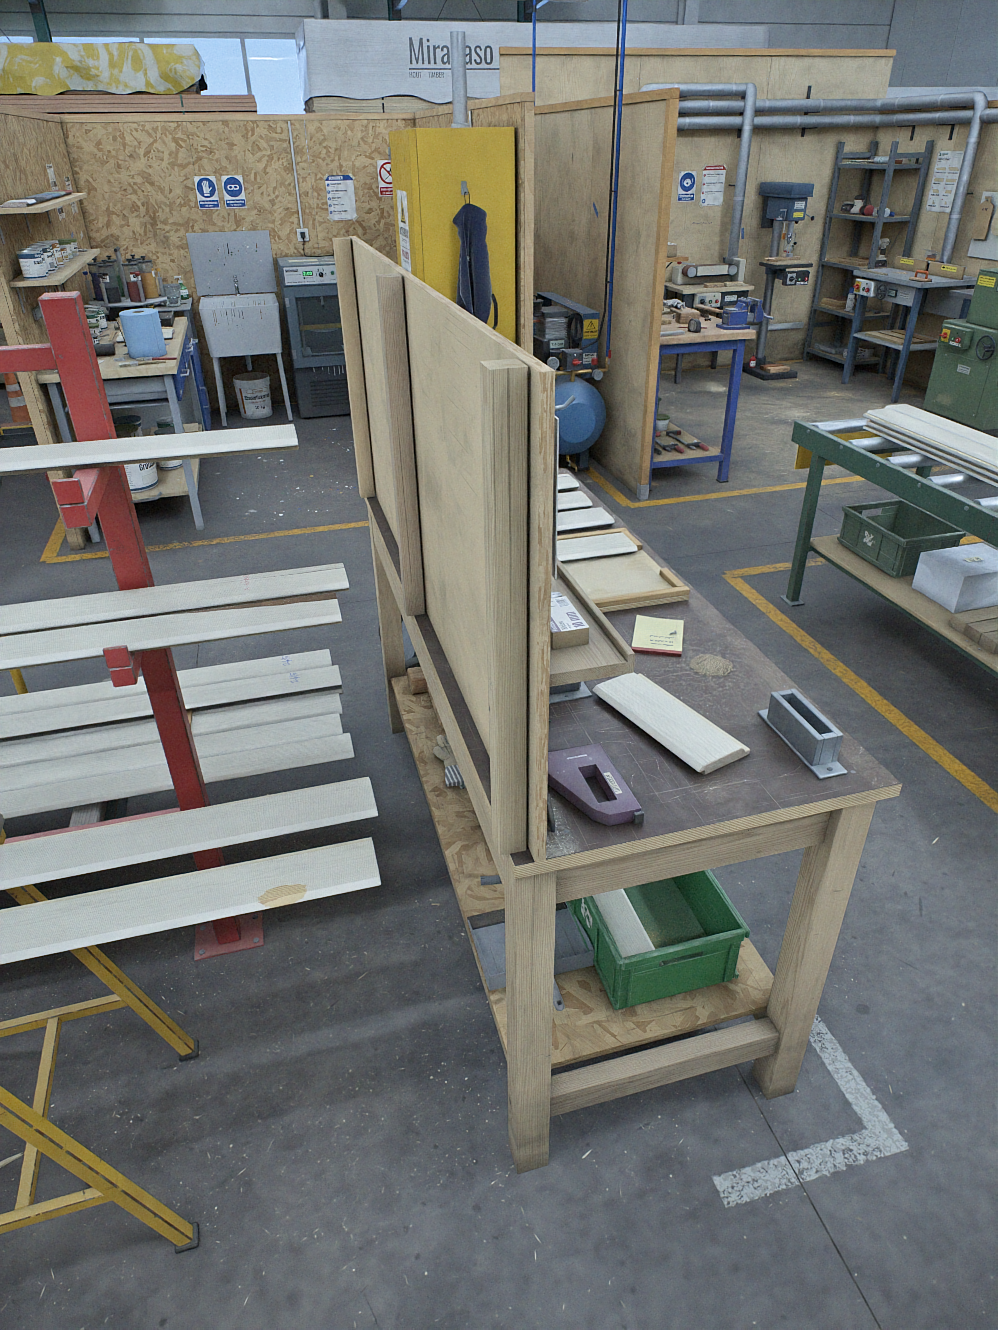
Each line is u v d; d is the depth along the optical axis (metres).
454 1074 1.942
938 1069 1.934
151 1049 2.009
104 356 4.474
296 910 2.368
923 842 2.557
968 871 2.453
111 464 1.467
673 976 1.796
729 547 4.430
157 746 2.395
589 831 1.331
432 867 2.500
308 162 6.250
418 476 1.781
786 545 4.440
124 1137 1.830
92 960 1.759
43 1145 1.384
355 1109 1.876
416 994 2.127
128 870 2.510
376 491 2.602
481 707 1.496
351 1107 1.880
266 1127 1.844
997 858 2.495
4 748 2.398
